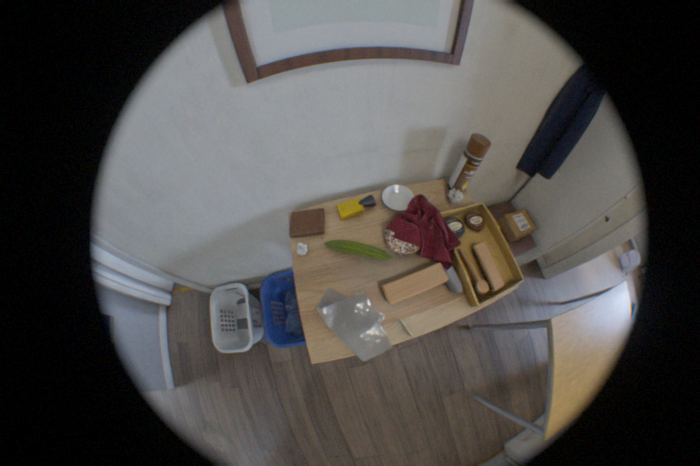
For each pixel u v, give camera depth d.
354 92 0.316
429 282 0.434
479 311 1.150
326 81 0.278
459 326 1.111
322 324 0.427
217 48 0.135
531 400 0.745
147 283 0.865
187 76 0.146
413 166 0.583
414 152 0.525
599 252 0.659
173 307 1.080
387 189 0.595
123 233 0.310
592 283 1.143
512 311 1.128
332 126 0.380
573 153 0.510
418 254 0.514
